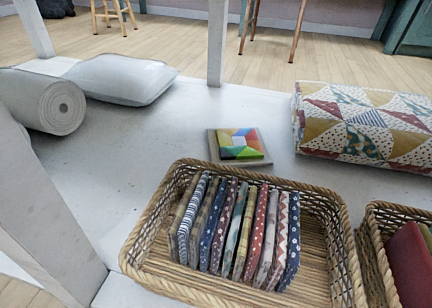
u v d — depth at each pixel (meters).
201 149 0.686
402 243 0.388
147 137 0.718
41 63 1.118
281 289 0.379
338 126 0.624
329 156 0.645
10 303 0.525
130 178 0.587
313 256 0.445
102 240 0.460
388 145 0.593
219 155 0.653
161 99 0.903
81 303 0.356
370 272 0.399
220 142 0.669
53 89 0.622
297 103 0.775
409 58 2.012
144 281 0.326
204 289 0.394
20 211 0.226
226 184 0.435
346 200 0.564
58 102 0.647
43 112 0.610
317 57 1.925
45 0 2.361
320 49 2.098
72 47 1.843
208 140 0.695
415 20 1.873
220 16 0.833
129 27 2.380
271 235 0.352
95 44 1.924
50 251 0.274
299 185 0.477
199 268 0.420
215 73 0.973
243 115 0.841
